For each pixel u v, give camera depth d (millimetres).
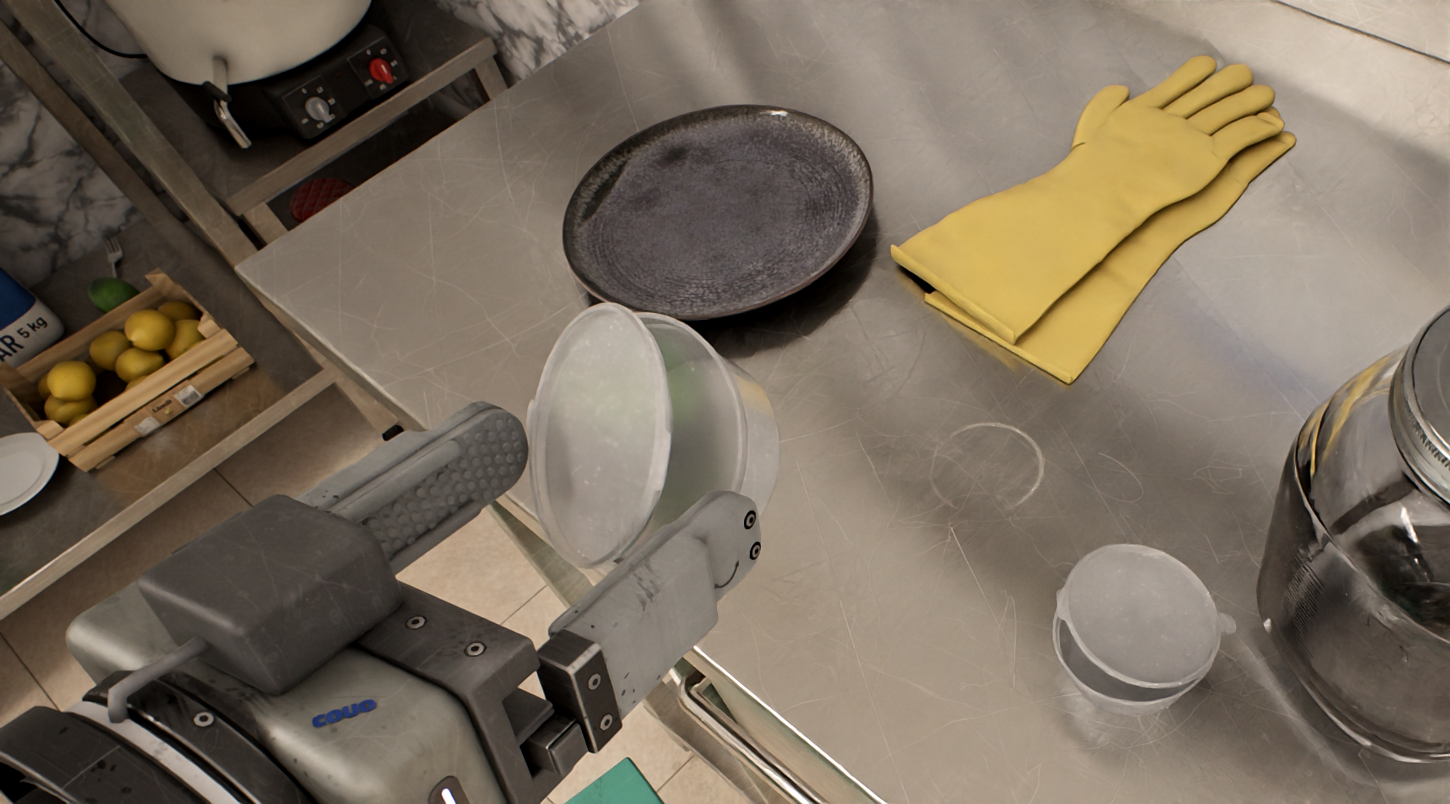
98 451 1600
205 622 205
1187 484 576
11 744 193
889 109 762
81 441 1575
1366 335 619
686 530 278
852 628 548
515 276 706
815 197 708
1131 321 640
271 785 209
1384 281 639
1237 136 691
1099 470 586
